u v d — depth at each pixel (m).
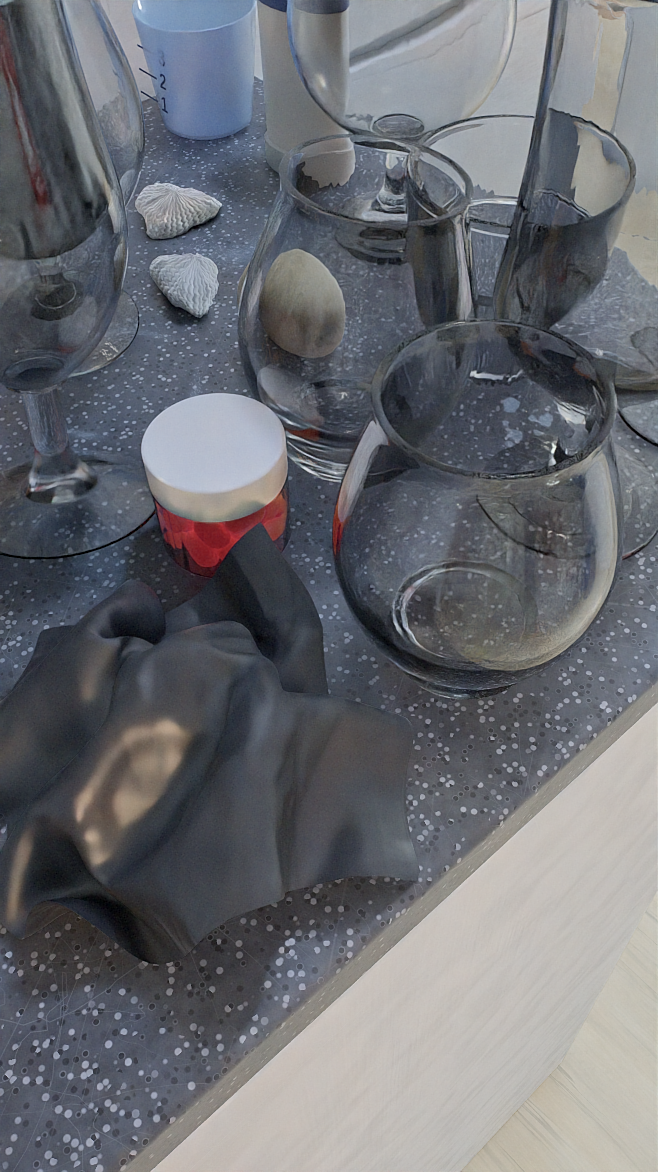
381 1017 0.365
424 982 0.380
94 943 0.296
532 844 0.367
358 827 0.295
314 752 0.290
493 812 0.319
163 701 0.289
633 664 0.351
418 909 0.311
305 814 0.290
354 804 0.298
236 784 0.269
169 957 0.288
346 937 0.295
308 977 0.289
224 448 0.355
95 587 0.378
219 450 0.355
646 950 1.183
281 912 0.301
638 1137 1.064
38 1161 0.262
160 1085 0.272
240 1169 0.355
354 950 0.294
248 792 0.267
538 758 0.330
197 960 0.292
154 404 0.440
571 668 0.351
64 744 0.309
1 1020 0.284
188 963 0.292
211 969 0.291
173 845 0.273
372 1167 0.581
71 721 0.303
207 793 0.273
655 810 0.515
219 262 0.504
